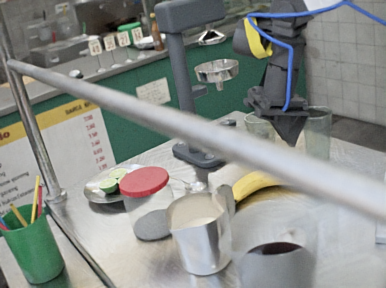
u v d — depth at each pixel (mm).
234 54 2742
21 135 2045
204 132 284
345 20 2808
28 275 741
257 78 2921
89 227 837
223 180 914
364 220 695
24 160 2086
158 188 721
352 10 2726
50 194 959
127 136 2421
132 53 2547
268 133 1063
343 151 930
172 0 909
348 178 196
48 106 2094
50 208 941
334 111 3235
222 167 969
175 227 681
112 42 2254
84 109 2218
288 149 233
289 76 674
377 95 2839
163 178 739
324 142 988
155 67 2414
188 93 963
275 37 677
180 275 661
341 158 904
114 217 856
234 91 2823
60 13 4311
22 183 2109
